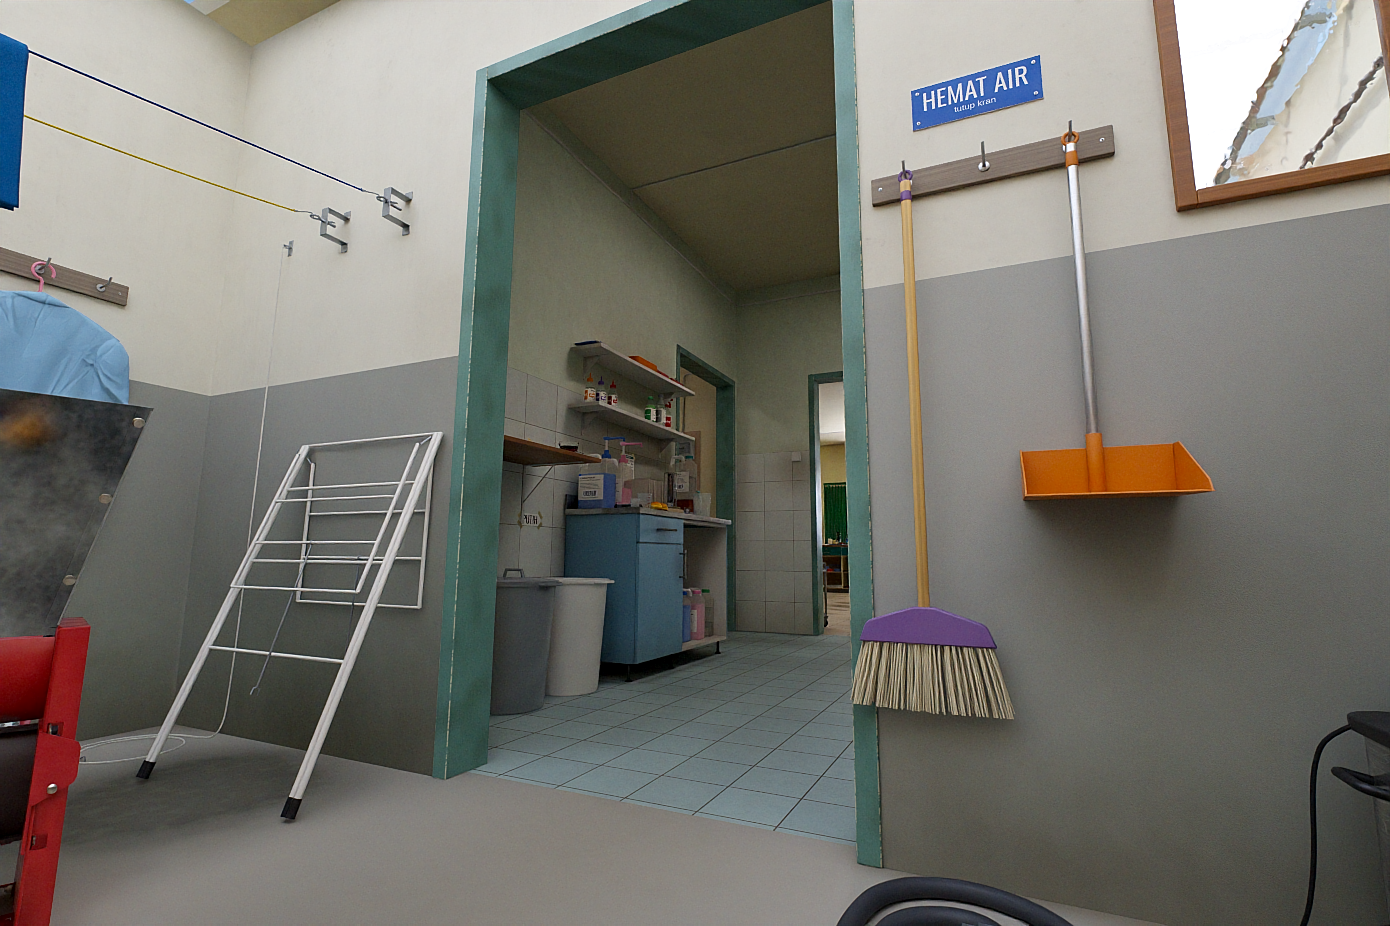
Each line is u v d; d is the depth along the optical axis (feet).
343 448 7.172
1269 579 3.676
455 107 7.156
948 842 4.173
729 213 15.403
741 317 19.756
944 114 4.816
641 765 6.397
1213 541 3.807
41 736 3.420
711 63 10.738
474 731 6.272
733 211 15.313
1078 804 3.909
